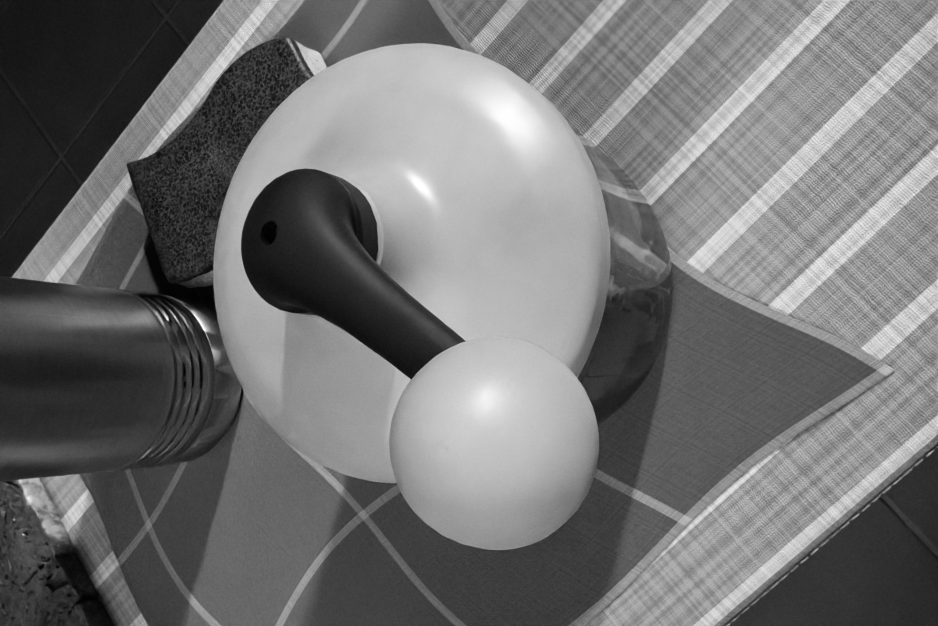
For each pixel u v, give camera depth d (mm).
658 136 412
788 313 387
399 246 282
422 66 309
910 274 370
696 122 406
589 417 190
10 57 1837
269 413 327
